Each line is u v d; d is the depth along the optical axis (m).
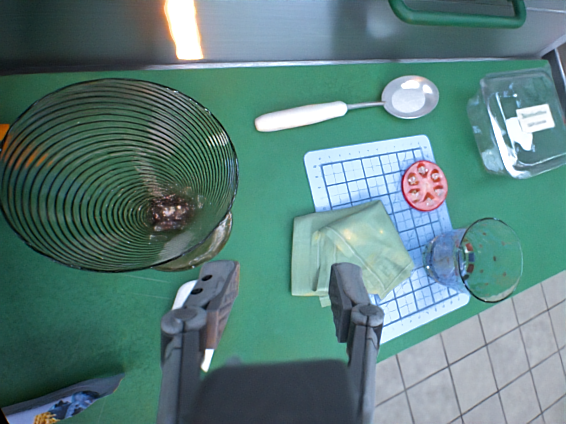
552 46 0.647
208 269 0.136
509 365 1.622
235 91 0.396
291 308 0.388
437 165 0.512
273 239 0.391
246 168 0.389
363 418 0.090
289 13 0.351
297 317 0.389
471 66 0.576
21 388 0.278
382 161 0.468
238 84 0.399
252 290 0.372
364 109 0.471
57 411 0.250
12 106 0.304
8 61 0.308
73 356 0.298
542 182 0.611
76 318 0.303
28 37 0.287
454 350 1.498
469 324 1.555
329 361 0.060
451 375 1.472
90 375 0.301
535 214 0.591
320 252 0.401
